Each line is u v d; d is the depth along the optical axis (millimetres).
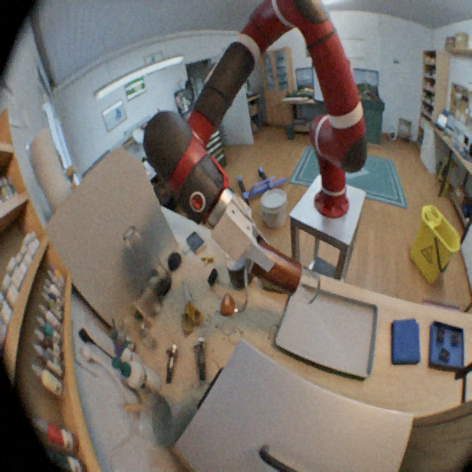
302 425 118
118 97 1725
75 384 72
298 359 347
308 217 787
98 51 971
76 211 291
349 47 2807
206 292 529
